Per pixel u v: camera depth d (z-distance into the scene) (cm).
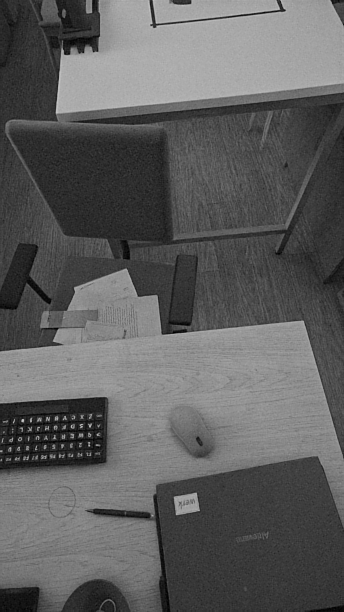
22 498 62.7
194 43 102.8
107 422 68.0
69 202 95.4
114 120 95.5
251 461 63.6
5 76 252.2
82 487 63.0
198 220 183.6
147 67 98.7
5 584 57.3
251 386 69.8
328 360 146.0
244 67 96.3
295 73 93.8
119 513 60.0
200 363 72.5
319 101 95.8
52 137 75.5
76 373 72.8
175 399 69.4
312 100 95.3
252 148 206.6
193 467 63.6
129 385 71.1
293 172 174.4
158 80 95.7
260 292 162.3
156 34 106.0
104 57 101.9
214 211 185.8
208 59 98.9
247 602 51.9
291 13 106.9
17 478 64.2
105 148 76.3
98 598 55.3
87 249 178.6
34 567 58.1
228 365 72.0
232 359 72.5
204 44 102.3
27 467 65.0
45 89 243.4
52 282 170.5
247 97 91.7
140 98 92.5
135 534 59.4
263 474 59.3
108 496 62.2
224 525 56.3
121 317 107.7
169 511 57.6
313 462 59.8
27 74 252.3
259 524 56.1
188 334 75.6
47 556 58.6
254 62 97.1
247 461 63.6
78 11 100.1
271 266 168.4
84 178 85.9
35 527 60.6
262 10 108.6
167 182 84.7
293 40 100.6
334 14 105.1
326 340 150.0
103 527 60.1
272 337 74.3
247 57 98.3
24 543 59.6
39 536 60.0
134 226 102.3
